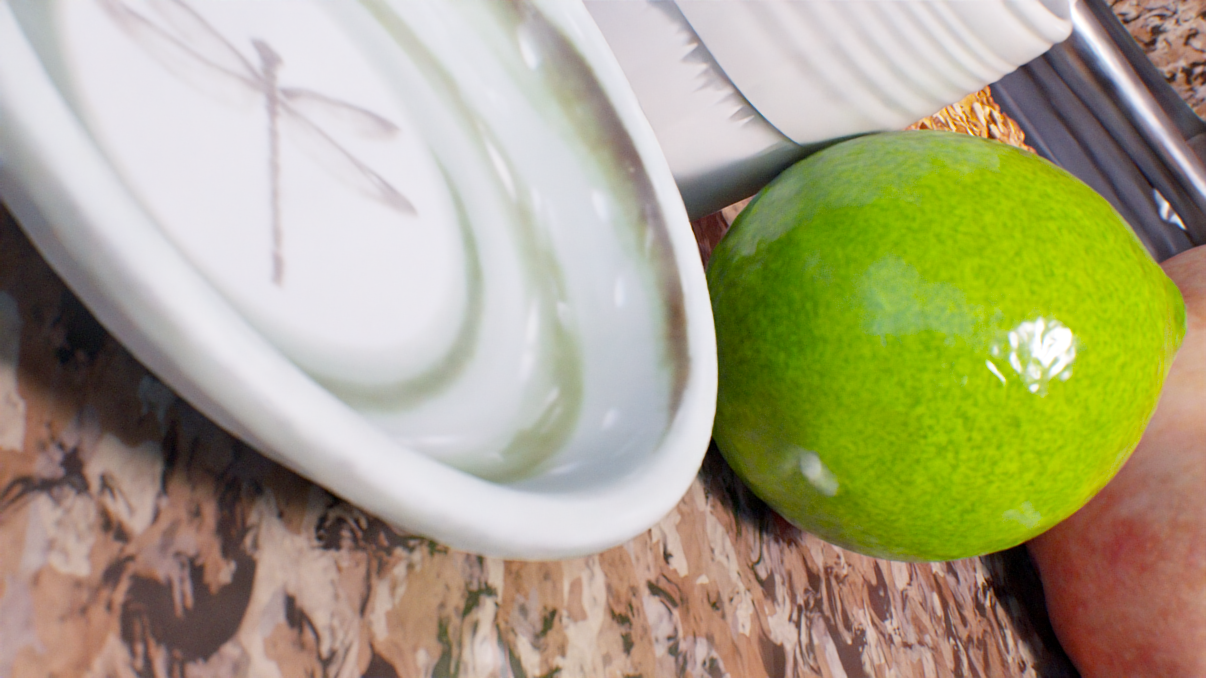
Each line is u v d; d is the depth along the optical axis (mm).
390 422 141
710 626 191
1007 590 283
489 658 153
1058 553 271
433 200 169
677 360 165
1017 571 292
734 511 211
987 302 185
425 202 168
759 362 193
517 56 185
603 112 184
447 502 118
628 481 142
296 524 141
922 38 195
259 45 157
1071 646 274
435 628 149
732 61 198
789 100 202
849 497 193
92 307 115
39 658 112
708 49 198
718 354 200
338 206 154
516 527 124
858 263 188
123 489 126
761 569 209
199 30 150
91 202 103
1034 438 187
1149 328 195
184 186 137
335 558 143
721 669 188
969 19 193
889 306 186
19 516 117
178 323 106
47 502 120
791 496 199
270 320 137
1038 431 187
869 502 193
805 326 189
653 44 200
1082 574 265
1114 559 260
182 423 136
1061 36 205
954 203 189
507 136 182
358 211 157
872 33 194
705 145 208
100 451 127
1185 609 252
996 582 280
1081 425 189
